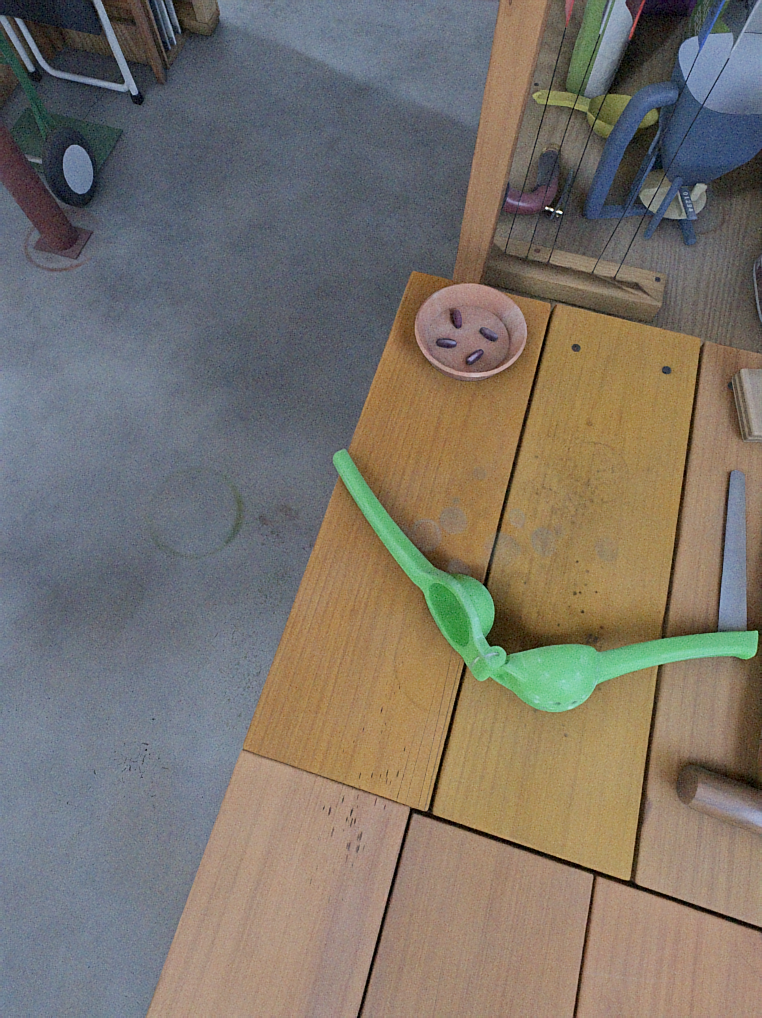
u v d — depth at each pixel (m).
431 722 0.377
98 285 1.562
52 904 1.069
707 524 0.424
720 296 0.850
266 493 1.352
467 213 0.624
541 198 0.877
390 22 1.941
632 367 0.471
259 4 1.974
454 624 0.390
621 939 0.336
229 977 0.330
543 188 0.883
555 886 0.345
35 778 1.143
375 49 1.894
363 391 1.447
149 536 1.316
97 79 1.811
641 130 0.914
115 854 1.097
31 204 1.448
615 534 0.422
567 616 0.401
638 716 0.379
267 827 0.357
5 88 1.799
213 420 1.419
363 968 0.332
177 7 1.909
